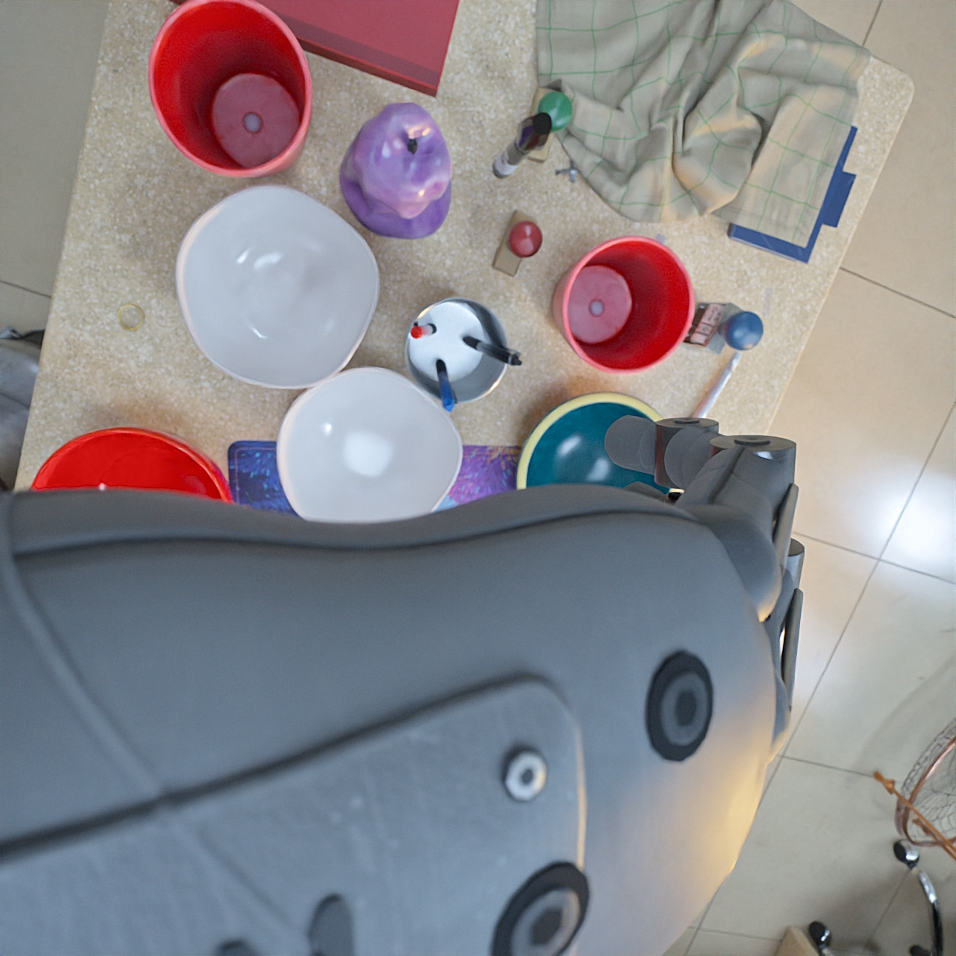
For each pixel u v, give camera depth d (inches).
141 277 21.05
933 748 72.32
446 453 22.07
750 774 2.34
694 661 2.01
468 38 20.67
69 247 20.53
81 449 19.63
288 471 21.02
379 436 22.97
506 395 23.78
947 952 81.31
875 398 60.28
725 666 2.14
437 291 22.50
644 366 20.37
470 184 21.78
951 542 65.63
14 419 38.17
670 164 22.00
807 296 24.49
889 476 62.62
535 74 21.21
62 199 46.79
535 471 23.67
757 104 21.84
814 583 64.49
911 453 62.33
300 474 21.73
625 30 20.84
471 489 24.46
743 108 21.47
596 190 21.95
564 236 22.65
